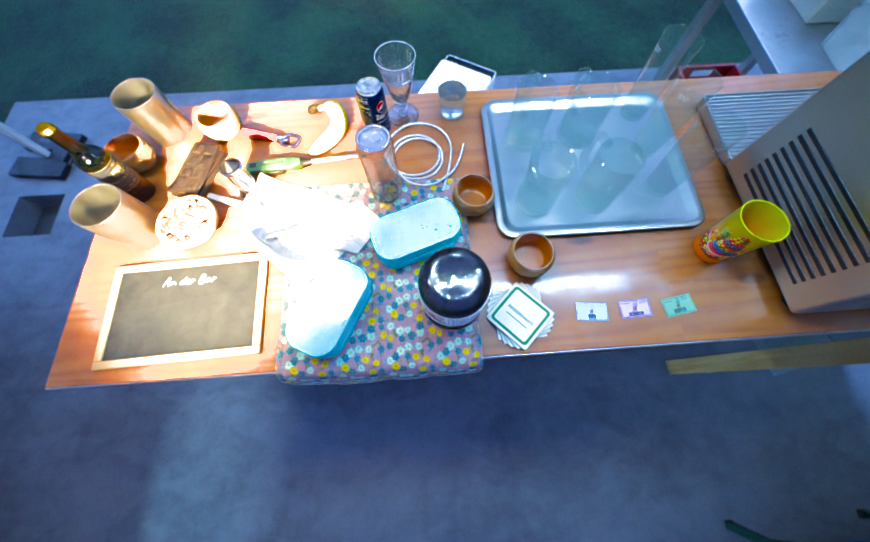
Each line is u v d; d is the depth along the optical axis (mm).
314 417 1442
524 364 1516
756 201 581
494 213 714
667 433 1416
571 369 1508
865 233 503
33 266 1689
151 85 720
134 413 1449
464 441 1408
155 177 749
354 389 1481
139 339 617
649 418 1437
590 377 1496
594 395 1470
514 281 661
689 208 712
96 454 1395
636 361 1519
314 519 1314
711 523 1306
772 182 635
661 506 1326
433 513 1320
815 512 1317
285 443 1407
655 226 687
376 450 1397
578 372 1503
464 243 688
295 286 656
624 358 1524
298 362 604
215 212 671
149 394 1476
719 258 647
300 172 752
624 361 1519
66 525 1309
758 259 676
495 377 1497
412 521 1311
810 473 1364
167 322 628
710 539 1288
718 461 1380
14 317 1598
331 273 600
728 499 1333
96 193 626
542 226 702
